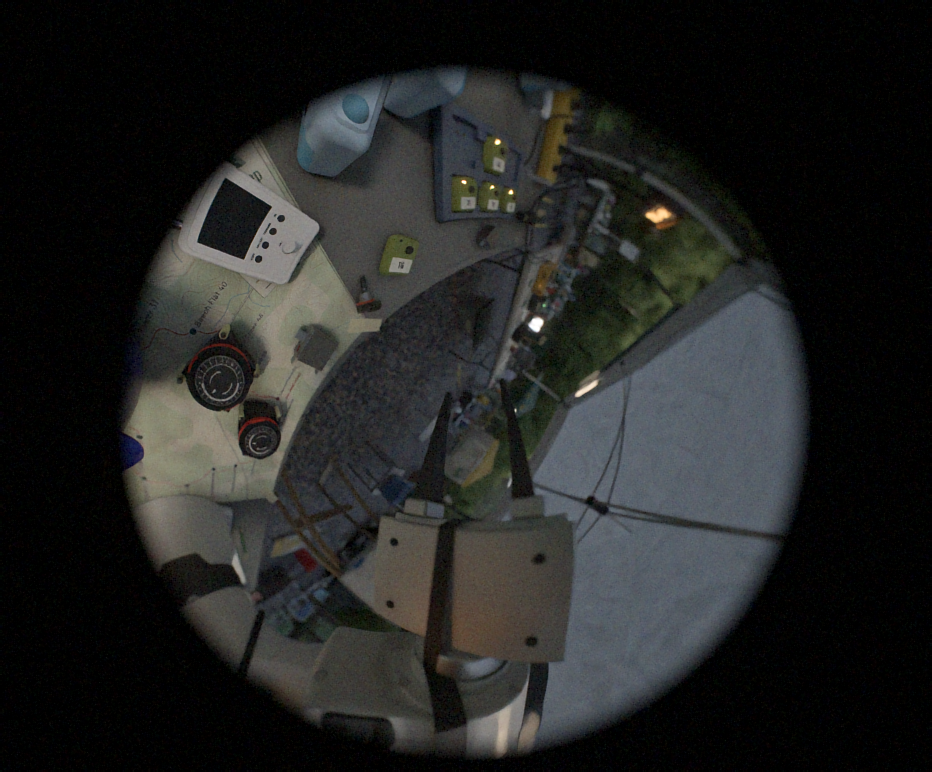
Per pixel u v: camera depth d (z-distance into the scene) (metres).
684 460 0.433
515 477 0.090
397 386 1.744
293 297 0.085
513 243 0.339
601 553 0.802
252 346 0.066
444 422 0.148
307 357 0.138
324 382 0.213
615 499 1.146
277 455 0.159
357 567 0.521
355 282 0.149
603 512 0.805
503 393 0.137
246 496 0.087
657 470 0.699
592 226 0.928
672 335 0.491
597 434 1.782
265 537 0.484
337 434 1.233
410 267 0.185
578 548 1.093
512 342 1.542
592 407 1.979
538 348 1.774
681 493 0.364
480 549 0.062
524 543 0.057
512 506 0.078
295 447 0.796
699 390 0.332
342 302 0.154
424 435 2.095
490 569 0.054
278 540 0.622
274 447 0.121
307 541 0.521
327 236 0.064
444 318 1.621
